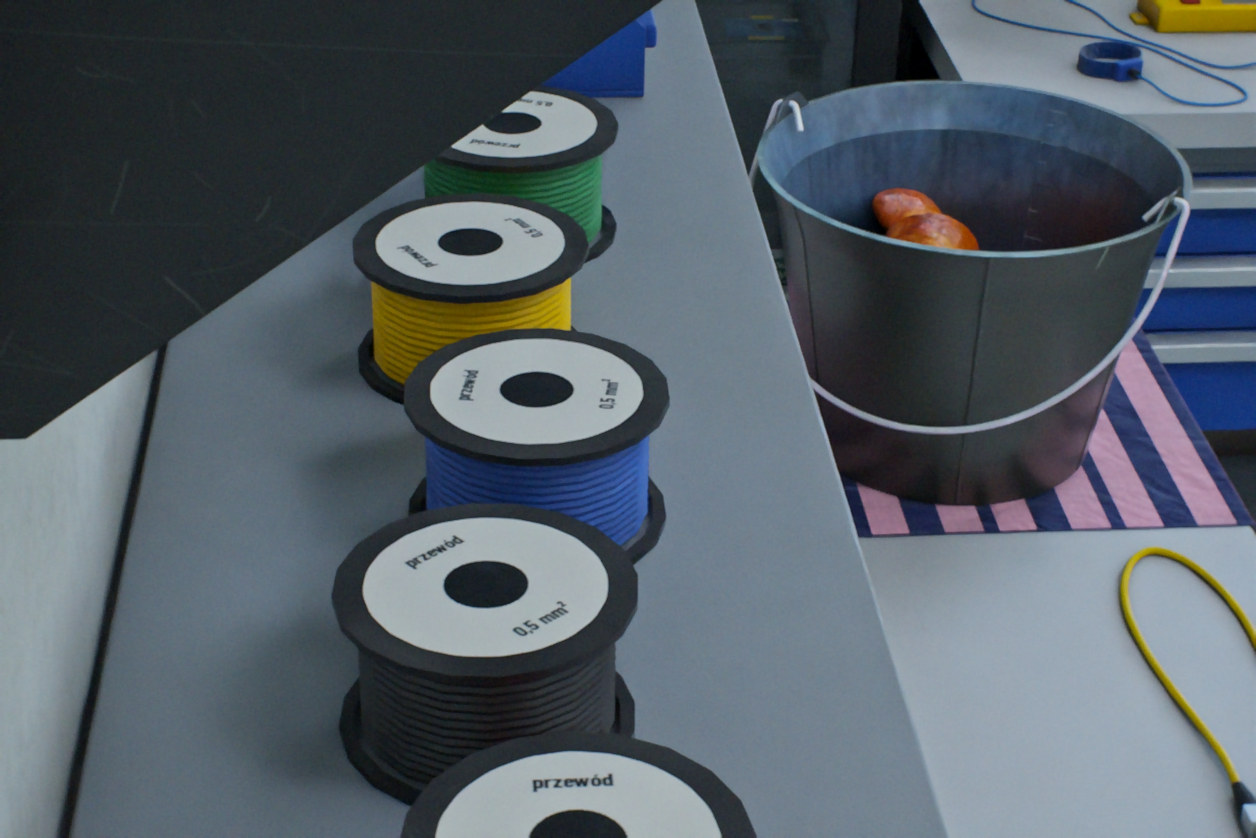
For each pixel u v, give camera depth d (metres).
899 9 2.606
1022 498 1.742
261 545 0.772
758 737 0.685
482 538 0.686
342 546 0.772
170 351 0.890
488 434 0.739
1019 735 1.494
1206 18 2.625
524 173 0.936
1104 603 1.628
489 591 0.662
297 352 0.890
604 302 0.932
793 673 0.714
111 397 0.774
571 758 0.596
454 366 0.779
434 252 0.855
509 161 0.930
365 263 0.847
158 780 0.664
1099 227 1.813
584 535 0.689
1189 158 2.498
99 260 0.469
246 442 0.831
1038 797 1.440
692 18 1.221
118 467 0.786
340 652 0.720
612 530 0.761
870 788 0.666
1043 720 1.509
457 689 0.638
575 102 0.985
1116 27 2.637
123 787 0.661
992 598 1.631
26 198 0.461
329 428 0.840
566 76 1.114
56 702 0.653
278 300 0.929
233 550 0.769
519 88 0.457
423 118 0.459
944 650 1.575
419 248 0.858
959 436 1.690
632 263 0.963
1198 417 2.654
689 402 0.861
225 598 0.744
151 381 0.878
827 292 1.674
